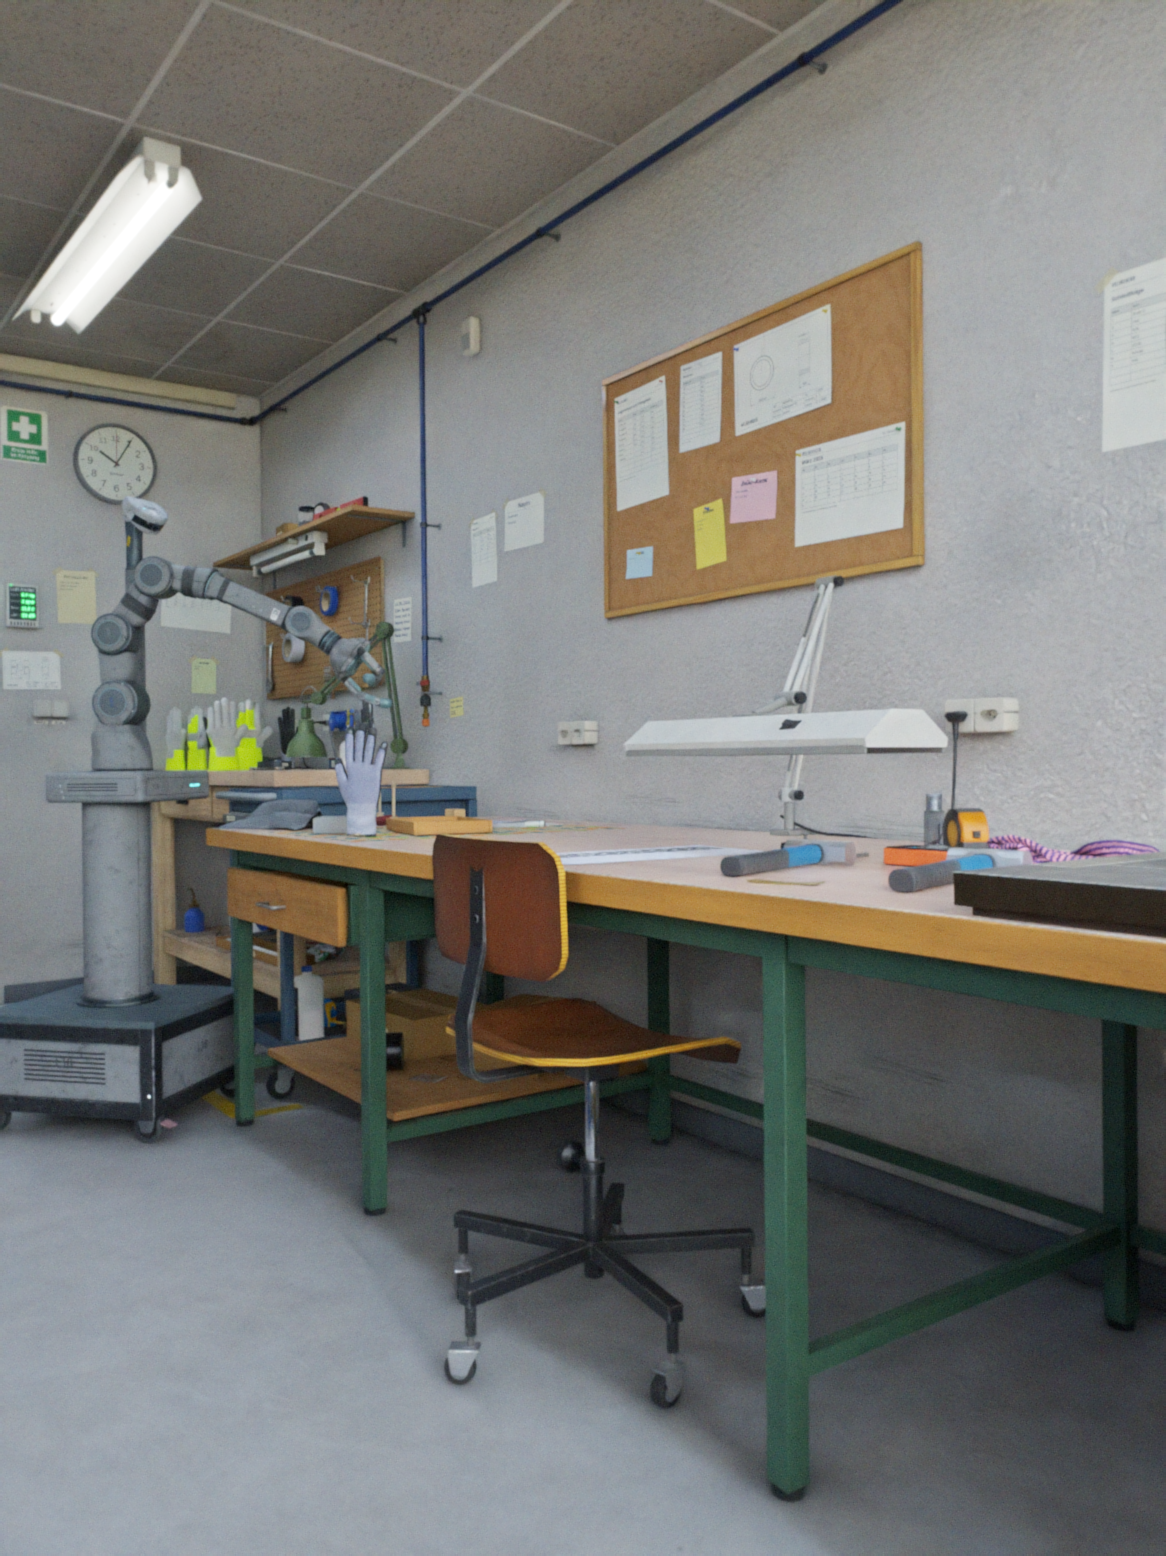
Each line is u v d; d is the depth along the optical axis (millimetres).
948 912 1252
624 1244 1956
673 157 2993
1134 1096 1937
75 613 4842
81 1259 2252
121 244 3469
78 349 4636
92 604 4879
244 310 4253
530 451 3534
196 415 5073
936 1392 1751
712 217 2879
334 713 4478
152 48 2696
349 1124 3076
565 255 3377
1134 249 2026
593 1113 1950
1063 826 2145
